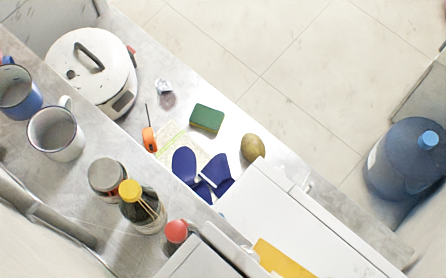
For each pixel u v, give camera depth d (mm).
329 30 2715
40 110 998
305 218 1335
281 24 2727
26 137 1066
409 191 2245
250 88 2623
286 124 2566
